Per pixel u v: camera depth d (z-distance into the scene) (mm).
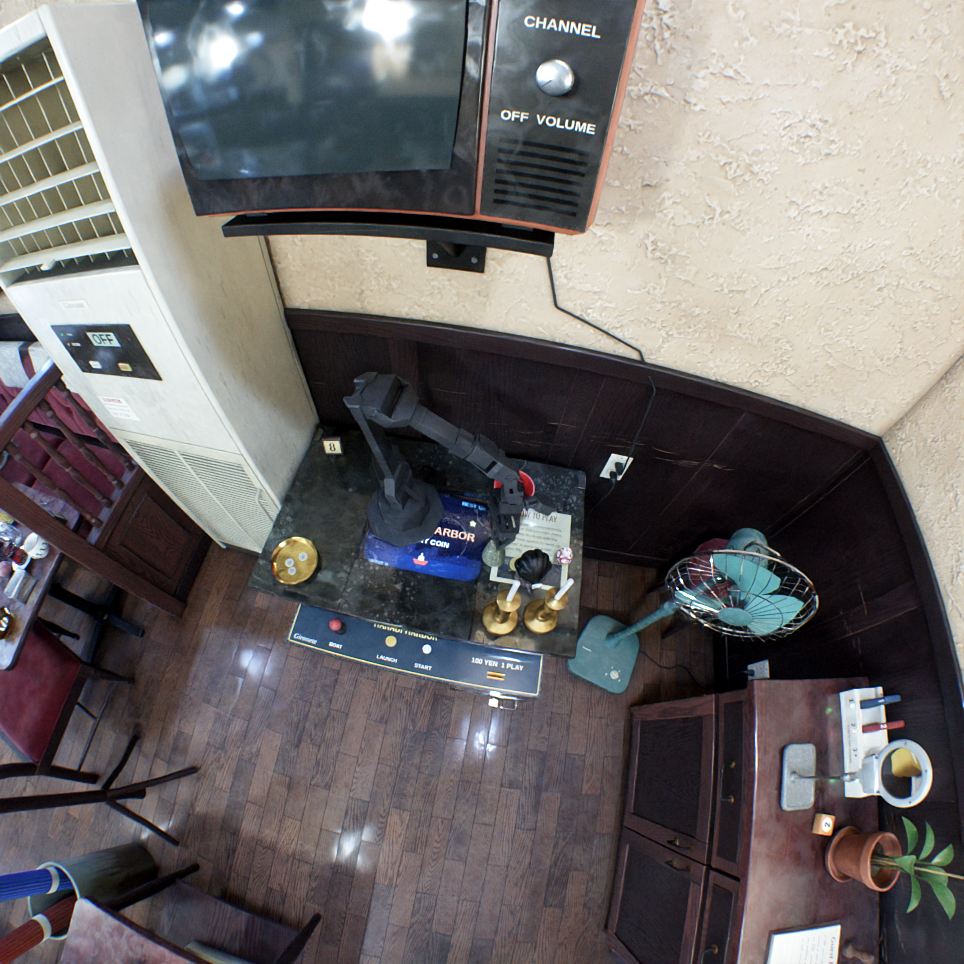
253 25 151
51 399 1157
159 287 482
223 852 921
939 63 209
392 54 178
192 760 1092
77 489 1221
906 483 725
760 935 393
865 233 468
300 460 1138
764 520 1269
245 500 1094
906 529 693
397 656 942
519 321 836
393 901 920
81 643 1234
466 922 894
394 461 899
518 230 315
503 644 902
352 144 236
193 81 181
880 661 687
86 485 894
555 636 920
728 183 499
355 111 213
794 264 573
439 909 917
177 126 212
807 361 734
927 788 302
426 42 171
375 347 951
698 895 577
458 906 929
